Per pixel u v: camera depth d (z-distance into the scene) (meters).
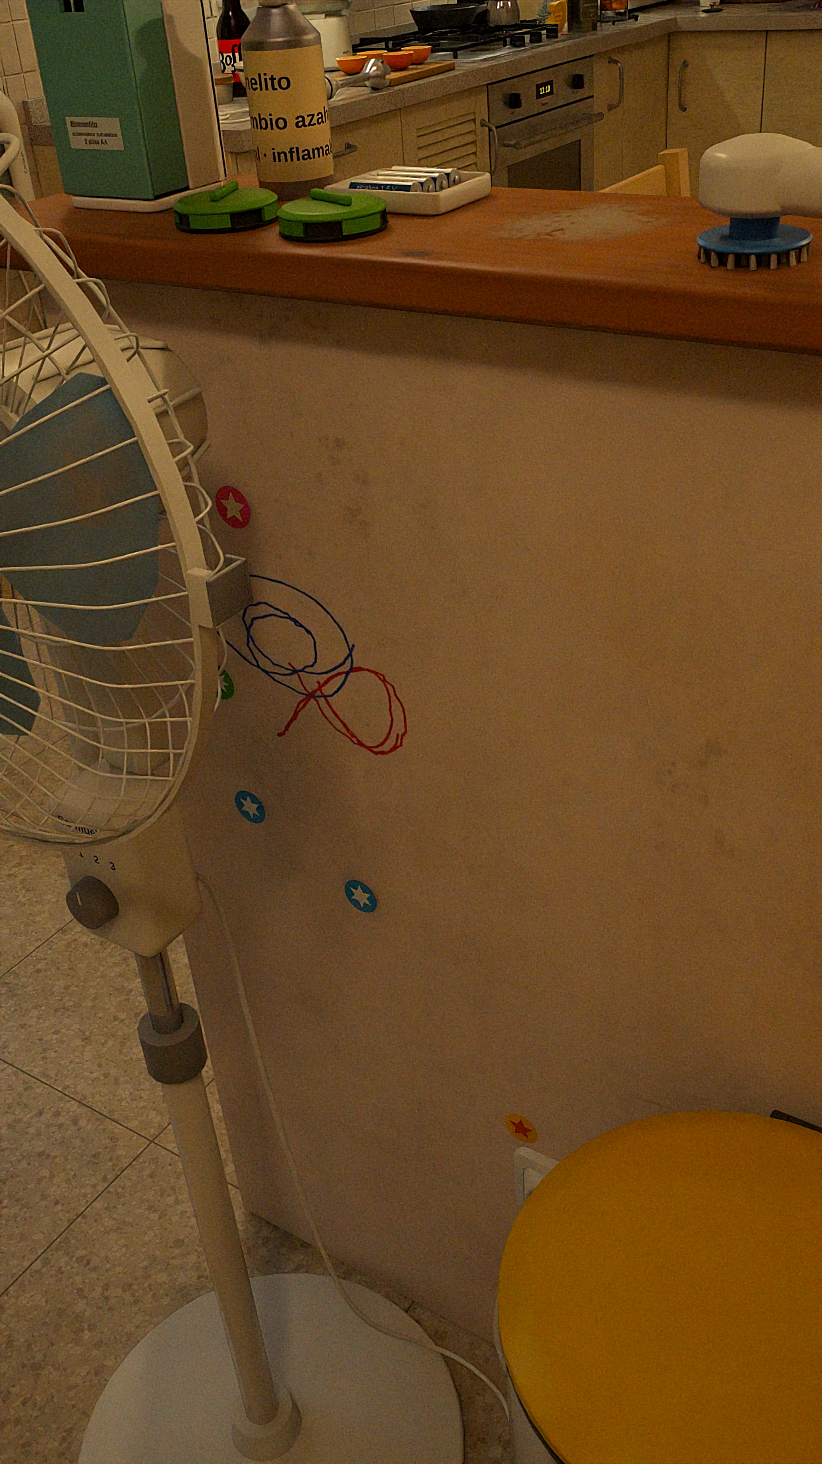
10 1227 1.521
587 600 0.821
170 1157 1.591
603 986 0.989
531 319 0.702
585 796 0.904
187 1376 1.316
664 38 4.084
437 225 0.795
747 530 0.736
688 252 0.697
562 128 3.582
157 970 0.920
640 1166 0.868
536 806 0.934
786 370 0.678
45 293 0.952
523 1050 1.082
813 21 3.825
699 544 0.757
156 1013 0.942
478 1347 1.356
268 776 1.089
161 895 0.861
